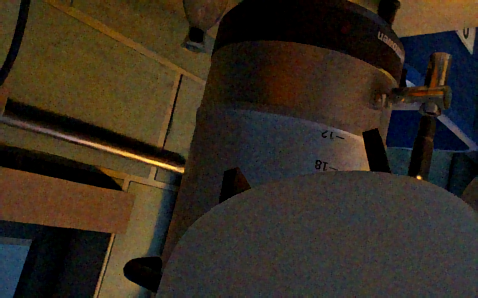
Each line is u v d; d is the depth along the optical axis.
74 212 0.589
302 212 0.079
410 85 0.718
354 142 0.391
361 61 0.396
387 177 0.085
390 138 1.177
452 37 0.903
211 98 0.429
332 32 0.388
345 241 0.071
